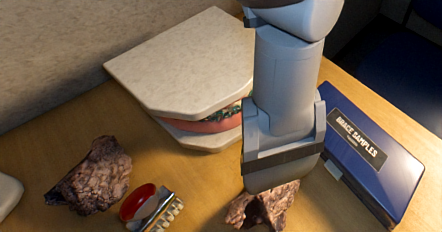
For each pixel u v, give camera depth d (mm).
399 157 375
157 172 366
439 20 970
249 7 192
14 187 320
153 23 498
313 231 336
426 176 408
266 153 233
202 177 368
